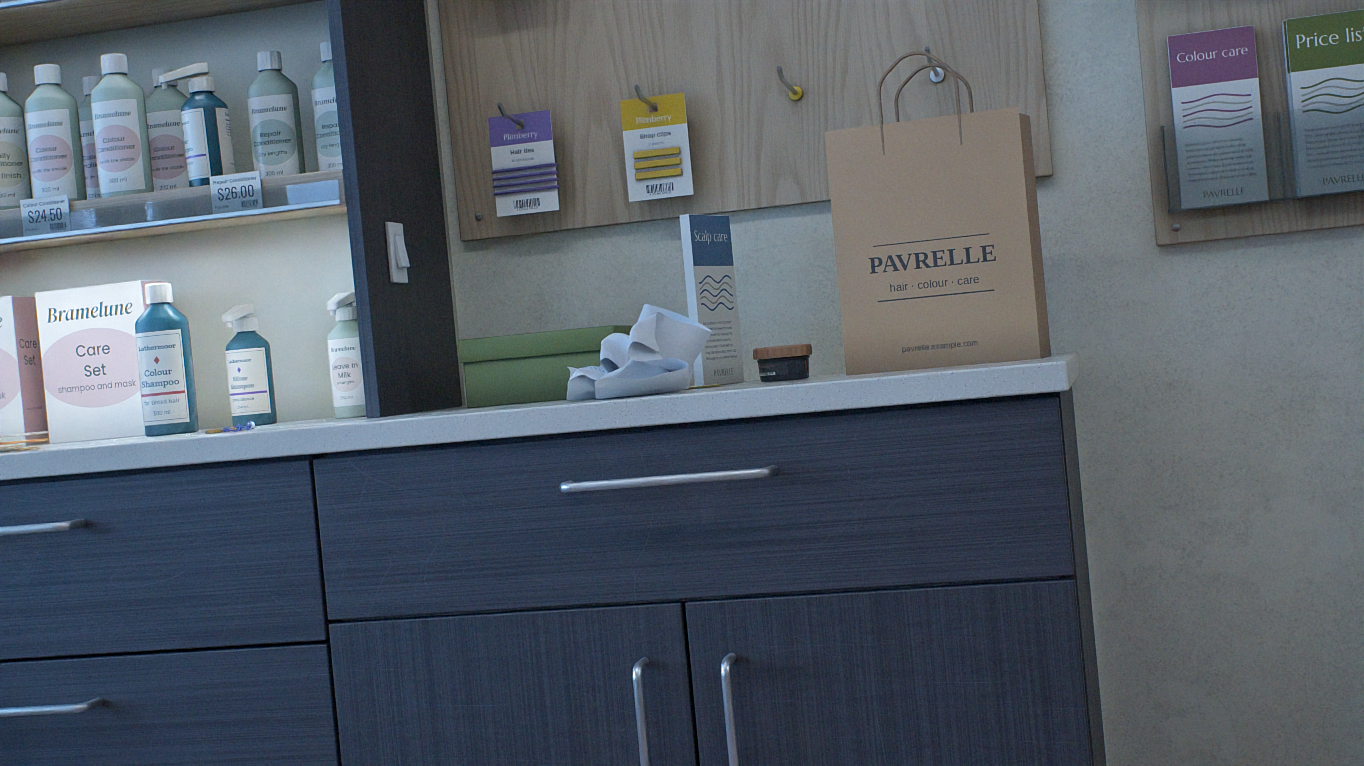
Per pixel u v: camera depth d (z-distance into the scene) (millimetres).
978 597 1818
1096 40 2228
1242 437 2204
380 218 2209
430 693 1961
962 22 2249
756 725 1877
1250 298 2196
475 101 2403
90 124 2437
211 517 2015
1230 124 2169
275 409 2401
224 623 2015
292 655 1997
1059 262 2247
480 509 1940
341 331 2309
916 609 1833
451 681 1955
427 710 1962
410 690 1966
